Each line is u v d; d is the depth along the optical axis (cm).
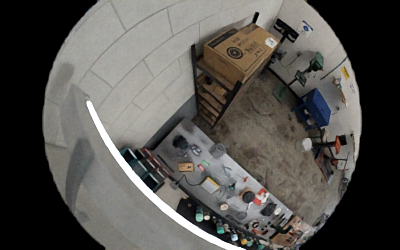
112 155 16.5
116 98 56.8
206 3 47.9
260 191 144.4
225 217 135.7
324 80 153.4
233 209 140.1
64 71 18.3
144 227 10.9
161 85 85.9
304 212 202.4
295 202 214.4
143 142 133.3
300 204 211.3
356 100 68.8
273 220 132.6
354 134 102.1
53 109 19.2
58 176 16.5
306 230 111.9
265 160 239.7
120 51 38.6
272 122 255.4
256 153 242.8
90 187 11.6
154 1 29.2
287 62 214.8
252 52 71.8
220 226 86.5
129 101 68.5
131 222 11.0
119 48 37.0
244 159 240.6
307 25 99.7
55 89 16.9
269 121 255.8
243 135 249.8
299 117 258.6
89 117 16.8
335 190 200.6
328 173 216.6
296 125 254.5
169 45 60.3
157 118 121.1
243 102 263.1
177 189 131.2
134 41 40.6
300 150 230.9
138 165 80.2
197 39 74.1
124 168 17.6
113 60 38.9
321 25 66.0
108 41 29.7
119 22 26.8
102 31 23.7
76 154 10.3
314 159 236.5
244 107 261.0
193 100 171.7
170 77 87.4
